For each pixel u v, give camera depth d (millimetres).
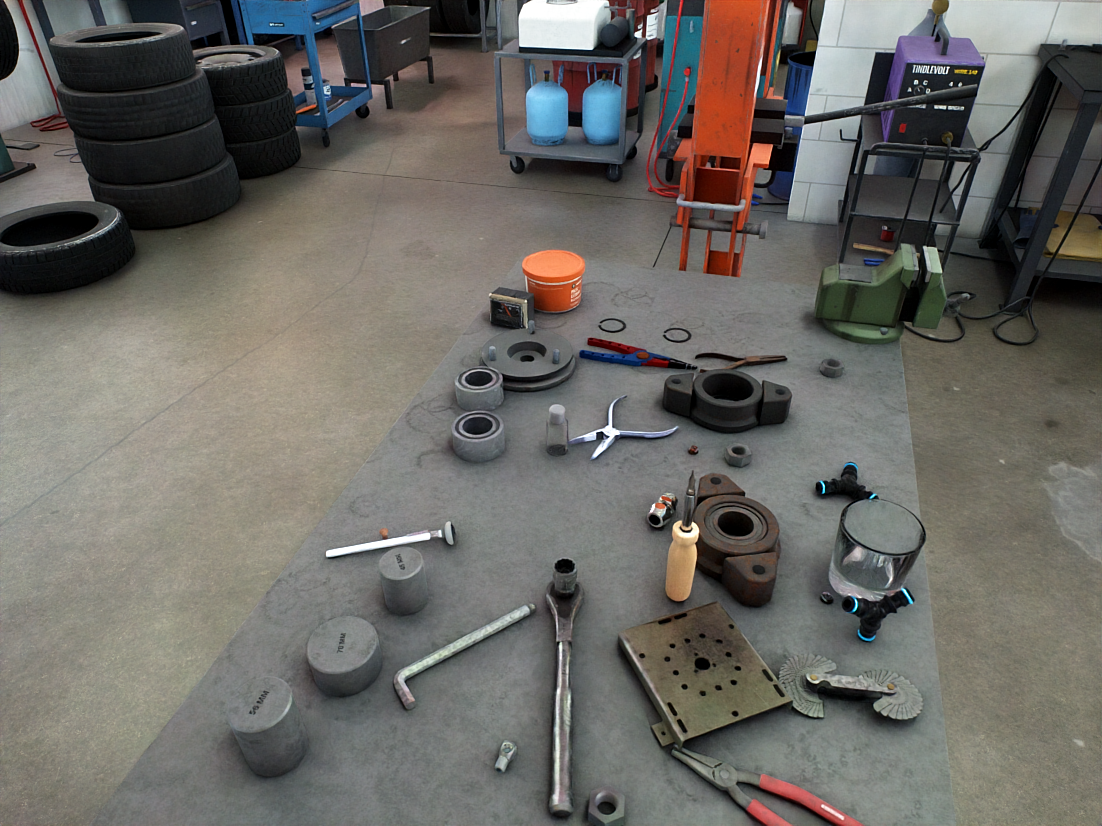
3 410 2710
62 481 2400
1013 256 3173
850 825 658
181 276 3535
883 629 830
